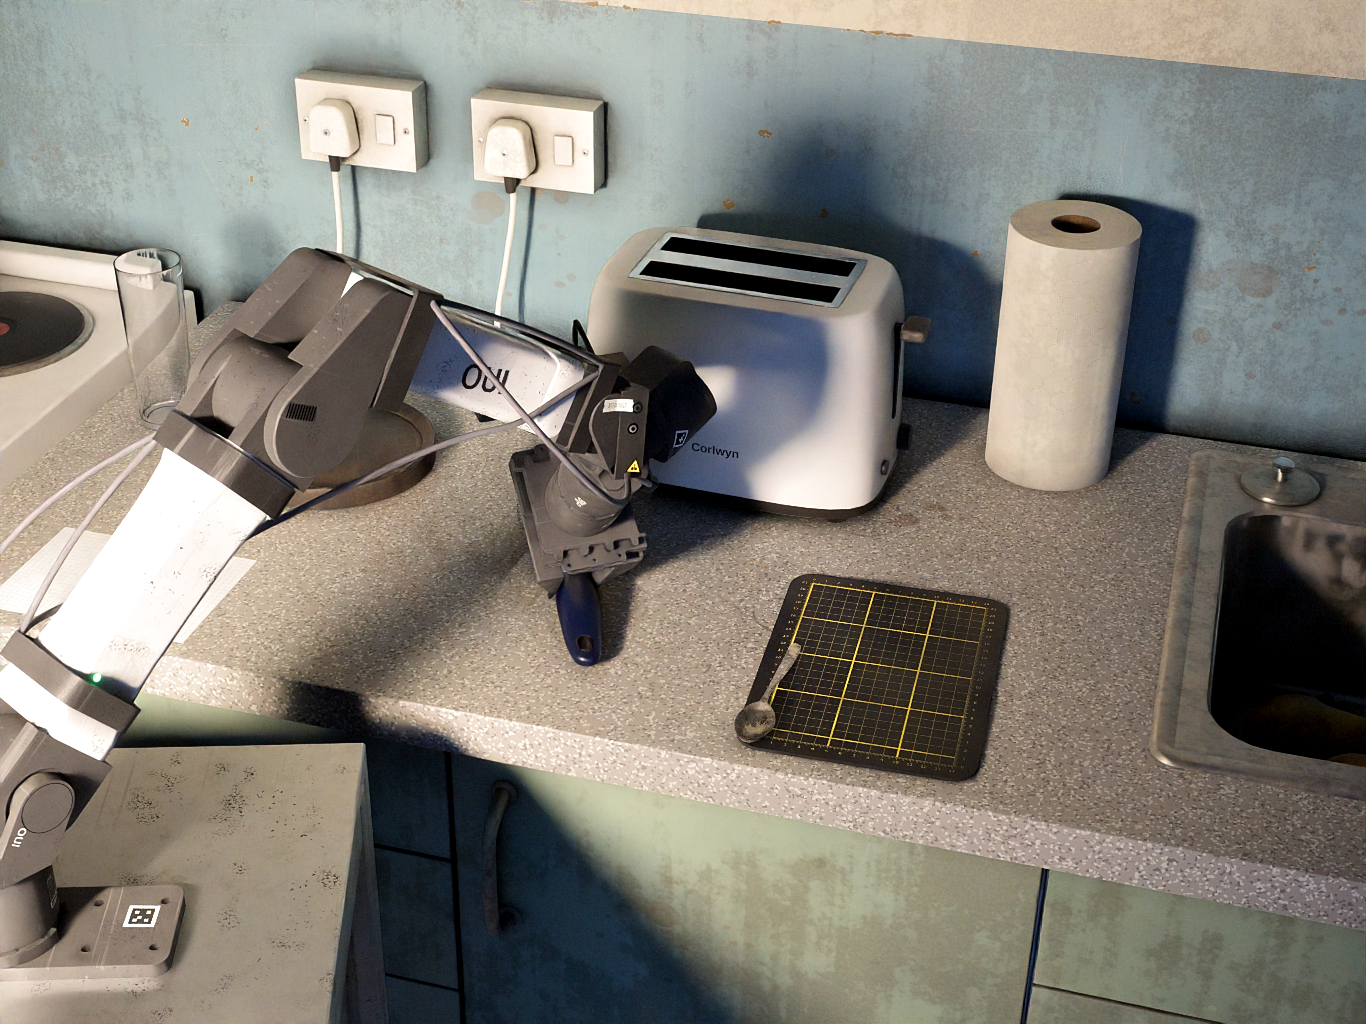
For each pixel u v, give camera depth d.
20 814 1.106
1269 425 1.822
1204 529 1.689
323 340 1.145
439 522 1.686
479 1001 1.661
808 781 1.394
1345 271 1.731
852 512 1.686
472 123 1.861
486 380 1.266
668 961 1.576
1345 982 1.398
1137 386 1.840
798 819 1.414
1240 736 1.724
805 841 1.475
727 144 1.836
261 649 1.520
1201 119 1.702
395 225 1.980
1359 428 1.799
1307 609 1.748
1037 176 1.768
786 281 1.664
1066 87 1.721
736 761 1.408
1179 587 1.606
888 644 1.531
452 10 1.848
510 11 1.832
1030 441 1.728
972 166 1.780
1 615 1.555
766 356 1.625
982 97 1.746
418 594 1.589
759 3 1.761
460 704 1.462
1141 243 1.771
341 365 1.146
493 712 1.454
